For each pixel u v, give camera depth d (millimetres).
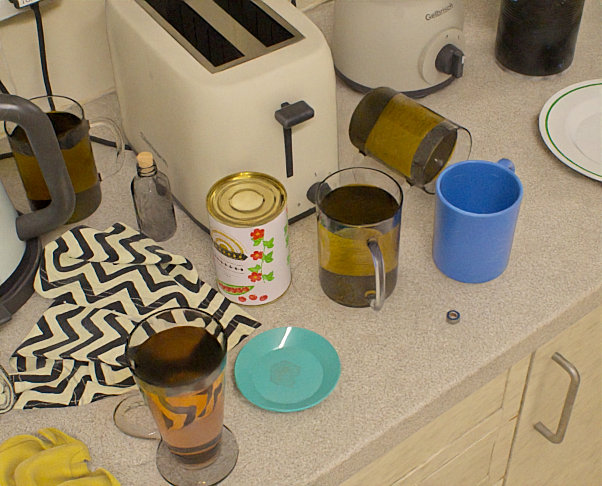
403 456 920
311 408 832
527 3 1106
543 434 1087
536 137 1094
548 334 917
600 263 950
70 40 1097
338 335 890
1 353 882
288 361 864
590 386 1147
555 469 1252
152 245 955
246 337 890
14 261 910
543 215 1001
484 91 1159
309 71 886
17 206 1026
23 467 743
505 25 1151
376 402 835
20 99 822
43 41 1029
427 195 1027
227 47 911
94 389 847
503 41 1167
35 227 912
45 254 929
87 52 1121
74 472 769
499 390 976
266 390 841
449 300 918
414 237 981
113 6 953
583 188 1030
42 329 885
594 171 1021
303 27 917
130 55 946
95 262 938
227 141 879
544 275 940
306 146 932
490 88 1164
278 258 886
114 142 1091
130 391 848
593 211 1004
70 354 851
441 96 1154
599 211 1004
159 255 924
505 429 1043
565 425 1046
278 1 952
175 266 948
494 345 878
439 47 1098
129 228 963
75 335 880
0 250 887
